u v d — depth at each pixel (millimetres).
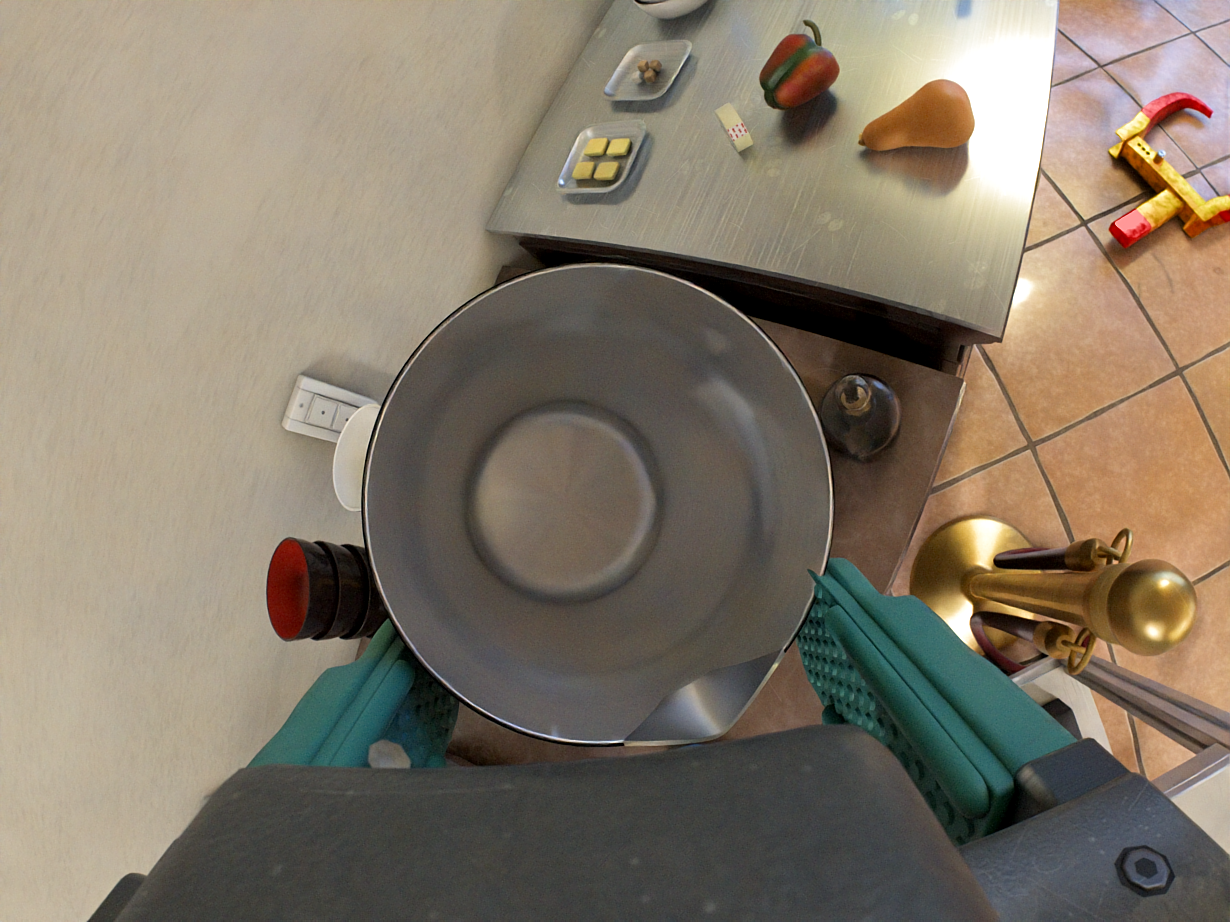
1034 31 393
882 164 467
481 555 206
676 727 101
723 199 550
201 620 571
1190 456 843
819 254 486
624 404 195
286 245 522
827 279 479
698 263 595
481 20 580
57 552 395
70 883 420
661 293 106
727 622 125
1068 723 726
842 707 91
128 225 370
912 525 461
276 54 412
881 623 80
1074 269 1030
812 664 107
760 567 126
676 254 571
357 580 529
